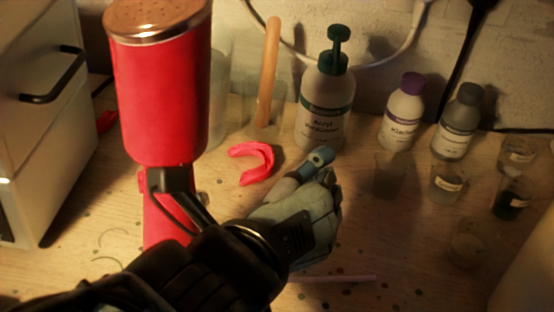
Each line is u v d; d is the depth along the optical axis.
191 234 0.360
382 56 0.761
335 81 0.643
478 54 0.742
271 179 0.670
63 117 0.556
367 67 0.742
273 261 0.372
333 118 0.665
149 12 0.318
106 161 0.666
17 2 0.484
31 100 0.465
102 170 0.655
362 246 0.608
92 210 0.609
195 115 0.356
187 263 0.313
